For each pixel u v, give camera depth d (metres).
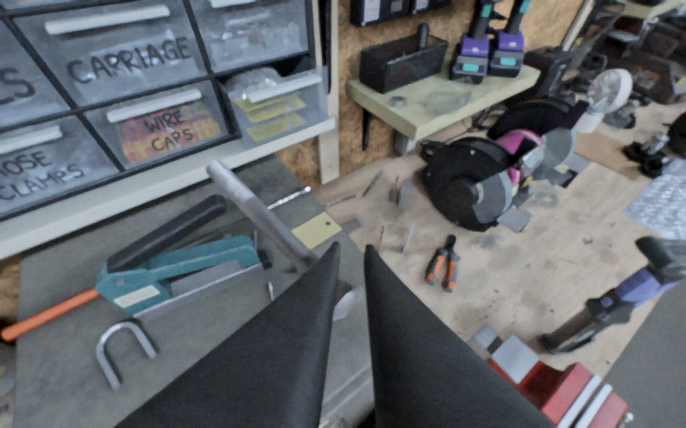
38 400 0.319
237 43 0.360
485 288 0.709
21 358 0.348
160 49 0.351
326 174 0.892
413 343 0.052
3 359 0.549
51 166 0.344
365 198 0.912
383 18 0.632
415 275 0.732
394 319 0.060
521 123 0.847
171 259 0.338
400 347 0.051
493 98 0.713
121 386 0.328
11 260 0.539
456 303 0.683
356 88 0.710
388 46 0.745
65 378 0.334
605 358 0.604
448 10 0.789
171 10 0.380
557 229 0.831
